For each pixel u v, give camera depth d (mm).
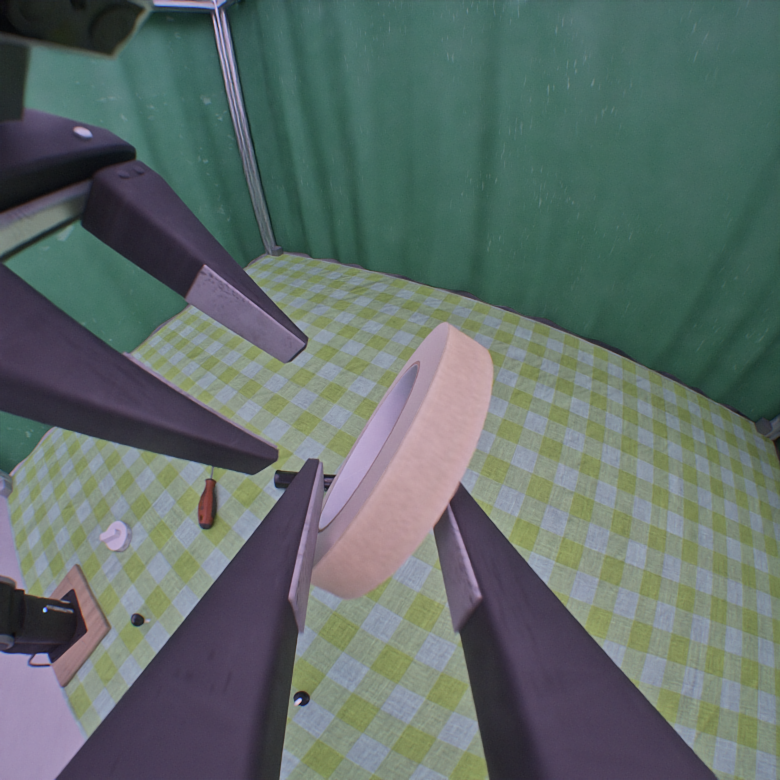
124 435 53
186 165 550
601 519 326
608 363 514
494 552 56
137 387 52
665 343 443
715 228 266
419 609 286
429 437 67
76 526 334
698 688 145
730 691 127
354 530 64
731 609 189
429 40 310
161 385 57
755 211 211
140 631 247
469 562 55
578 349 544
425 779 151
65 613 215
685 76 169
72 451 436
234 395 514
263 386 525
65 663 185
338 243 774
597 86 252
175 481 402
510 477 386
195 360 587
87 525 338
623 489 347
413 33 308
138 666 215
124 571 299
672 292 382
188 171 563
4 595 150
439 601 290
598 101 268
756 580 198
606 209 375
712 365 400
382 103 444
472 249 602
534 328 591
